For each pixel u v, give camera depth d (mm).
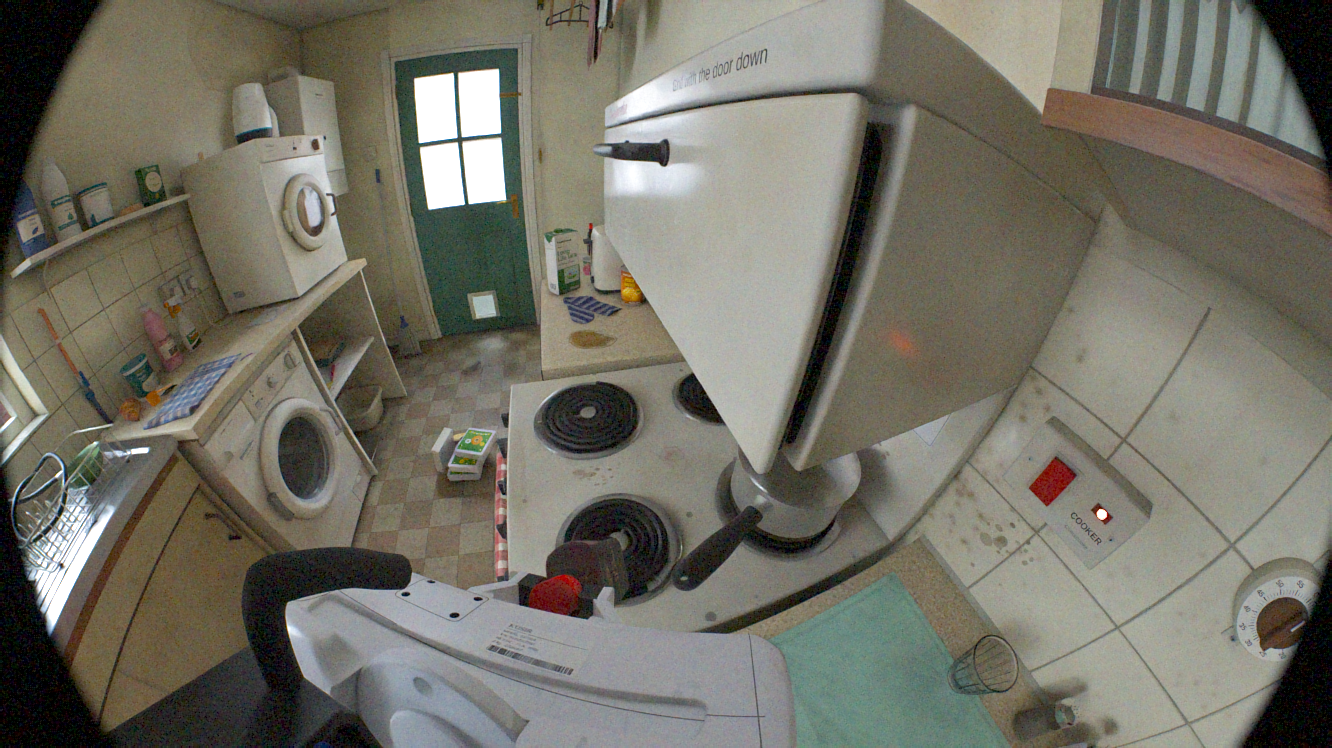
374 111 1490
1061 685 195
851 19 76
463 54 1520
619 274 1066
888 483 460
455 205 2048
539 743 54
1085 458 210
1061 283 214
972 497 367
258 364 696
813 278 125
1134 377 179
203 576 391
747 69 134
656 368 802
